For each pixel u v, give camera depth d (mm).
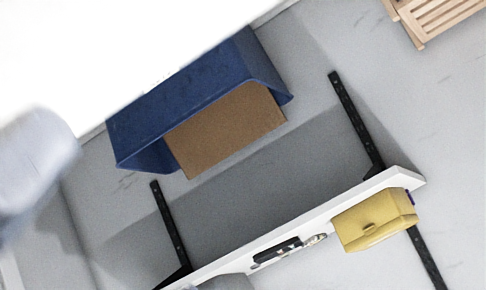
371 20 1841
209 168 2021
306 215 1541
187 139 1989
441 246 1682
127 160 1865
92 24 172
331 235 1821
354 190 1496
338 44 1878
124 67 199
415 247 1701
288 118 1921
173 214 2060
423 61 1761
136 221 2120
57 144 117
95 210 2200
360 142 1815
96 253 2178
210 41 206
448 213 1684
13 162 106
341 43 1874
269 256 1715
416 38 1737
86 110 214
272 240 1573
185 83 1730
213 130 1956
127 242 2126
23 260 1940
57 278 2025
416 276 1702
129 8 172
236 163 1981
